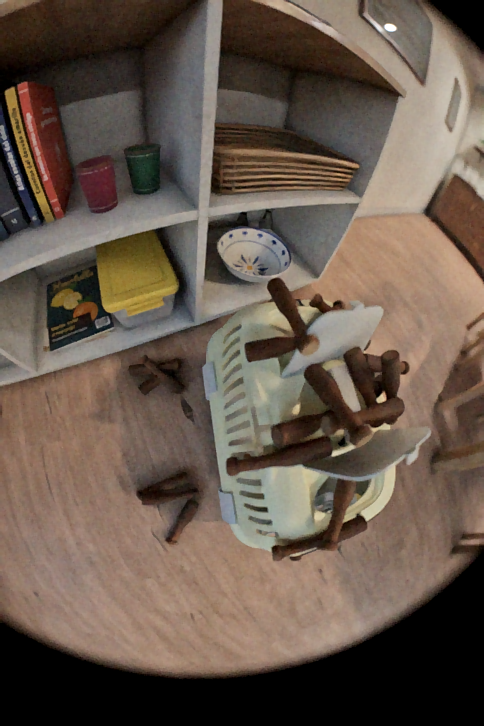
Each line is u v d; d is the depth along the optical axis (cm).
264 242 74.3
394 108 22.2
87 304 60.5
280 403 27.4
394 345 64.8
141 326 59.1
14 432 42.2
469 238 115.3
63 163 33.5
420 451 37.5
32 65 16.2
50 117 23.6
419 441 12.0
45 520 27.8
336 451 22.2
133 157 29.3
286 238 83.1
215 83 17.0
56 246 26.9
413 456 10.9
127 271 52.0
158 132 38.1
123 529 31.5
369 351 63.7
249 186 38.1
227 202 34.5
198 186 29.3
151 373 58.9
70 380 55.3
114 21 10.6
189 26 11.8
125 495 37.9
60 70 23.2
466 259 132.1
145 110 41.8
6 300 42.2
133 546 28.5
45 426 45.8
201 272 44.6
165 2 7.6
